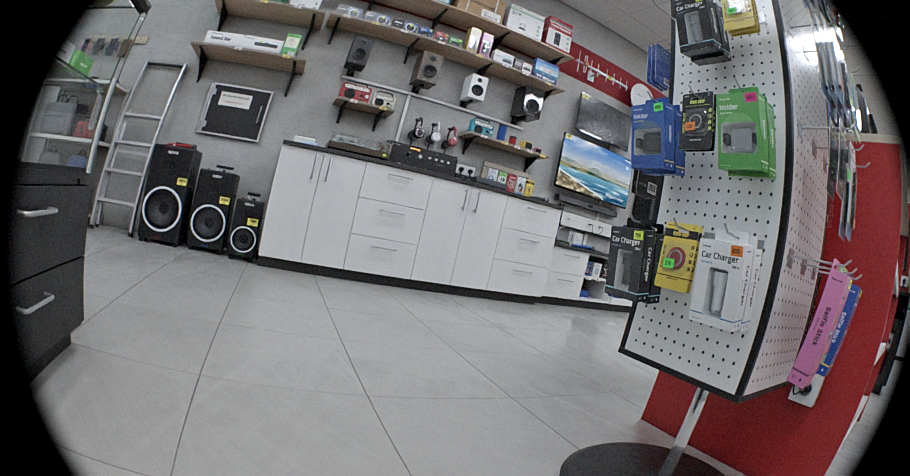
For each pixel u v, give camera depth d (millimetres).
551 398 1277
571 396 1322
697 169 664
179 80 2296
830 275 413
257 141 2697
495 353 1708
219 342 1088
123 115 2073
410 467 732
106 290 1114
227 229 2503
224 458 568
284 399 880
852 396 549
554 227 3217
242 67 2559
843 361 606
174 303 1278
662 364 665
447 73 3236
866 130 599
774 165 471
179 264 1876
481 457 827
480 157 3475
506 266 3091
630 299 649
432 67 2922
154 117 2200
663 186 738
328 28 2770
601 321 3087
